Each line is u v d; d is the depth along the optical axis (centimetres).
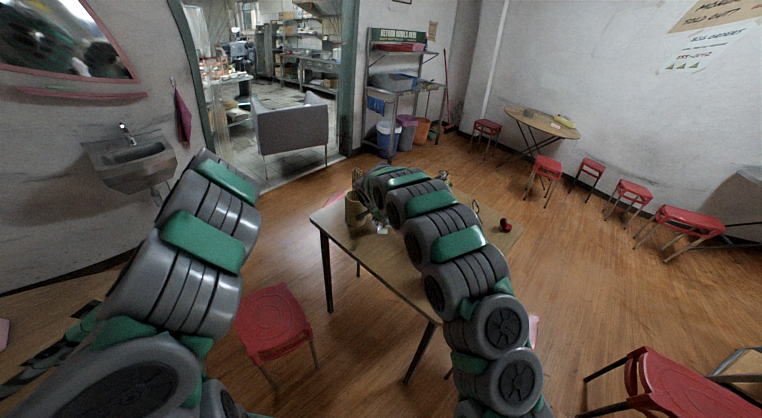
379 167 60.4
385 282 95.5
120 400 18.1
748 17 209.1
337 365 138.5
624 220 276.8
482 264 36.2
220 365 127.6
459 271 35.4
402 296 91.6
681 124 238.6
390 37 273.1
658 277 205.0
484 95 359.7
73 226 144.0
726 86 220.9
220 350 134.4
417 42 308.9
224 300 23.2
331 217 119.8
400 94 266.1
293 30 574.6
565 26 261.6
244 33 722.9
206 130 181.7
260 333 101.7
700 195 251.1
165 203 22.6
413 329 160.3
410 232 40.8
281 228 220.3
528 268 205.9
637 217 285.6
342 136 313.7
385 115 338.7
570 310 173.5
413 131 333.9
